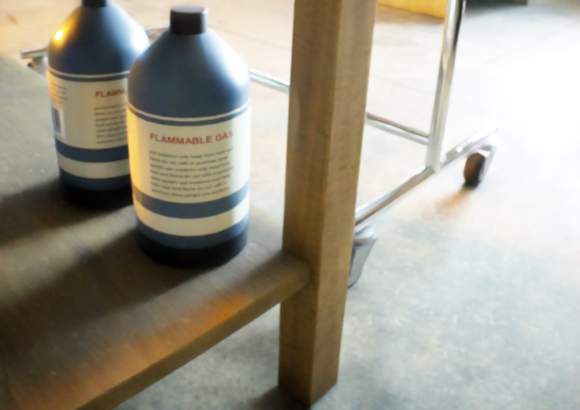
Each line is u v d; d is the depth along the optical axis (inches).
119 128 18.95
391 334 24.48
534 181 40.33
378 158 42.10
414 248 31.32
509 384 21.71
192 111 15.33
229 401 19.85
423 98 55.72
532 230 33.86
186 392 19.96
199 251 16.84
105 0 18.61
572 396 20.96
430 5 95.86
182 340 14.06
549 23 101.33
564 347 23.91
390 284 28.04
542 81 65.06
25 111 26.96
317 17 15.60
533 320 25.78
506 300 27.24
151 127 15.47
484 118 51.88
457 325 25.30
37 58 47.27
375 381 21.65
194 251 16.80
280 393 20.57
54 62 17.93
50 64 18.16
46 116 26.70
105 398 11.93
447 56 30.00
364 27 16.16
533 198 37.84
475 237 32.79
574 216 35.73
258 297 16.20
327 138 16.32
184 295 15.84
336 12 15.15
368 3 16.00
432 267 29.69
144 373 12.88
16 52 58.22
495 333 24.83
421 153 43.56
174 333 14.27
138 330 14.15
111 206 19.63
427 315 25.90
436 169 32.19
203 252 16.91
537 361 23.05
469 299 27.22
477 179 38.22
